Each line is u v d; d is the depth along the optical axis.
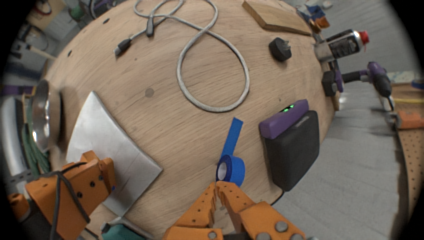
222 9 0.122
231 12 0.127
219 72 0.133
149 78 0.111
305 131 0.124
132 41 0.094
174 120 0.124
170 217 0.132
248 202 0.055
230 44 0.127
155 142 0.120
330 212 0.074
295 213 0.136
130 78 0.103
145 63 0.106
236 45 0.136
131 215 0.112
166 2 0.093
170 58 0.115
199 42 0.122
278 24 0.139
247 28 0.138
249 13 0.137
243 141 0.151
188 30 0.115
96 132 0.086
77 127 0.072
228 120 0.142
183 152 0.130
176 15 0.105
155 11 0.092
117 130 0.097
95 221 0.080
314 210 0.107
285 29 0.162
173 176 0.129
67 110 0.065
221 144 0.143
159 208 0.126
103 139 0.091
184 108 0.126
